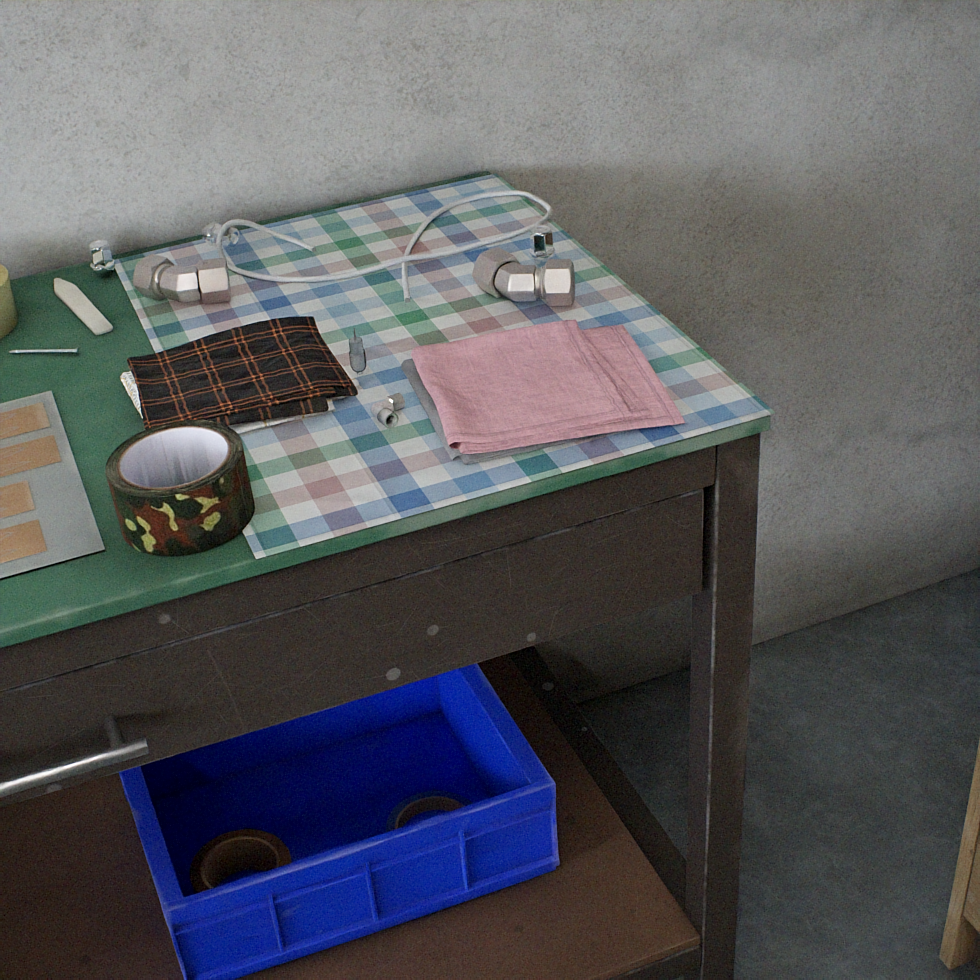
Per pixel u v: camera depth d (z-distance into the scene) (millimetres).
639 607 1253
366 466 1166
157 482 1147
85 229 1521
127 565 1083
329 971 1513
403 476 1151
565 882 1590
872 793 1930
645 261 1792
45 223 1502
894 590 2251
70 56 1428
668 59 1668
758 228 1829
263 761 1747
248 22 1476
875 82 1784
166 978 1516
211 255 1510
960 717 2032
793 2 1688
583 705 2114
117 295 1454
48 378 1326
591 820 1661
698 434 1170
